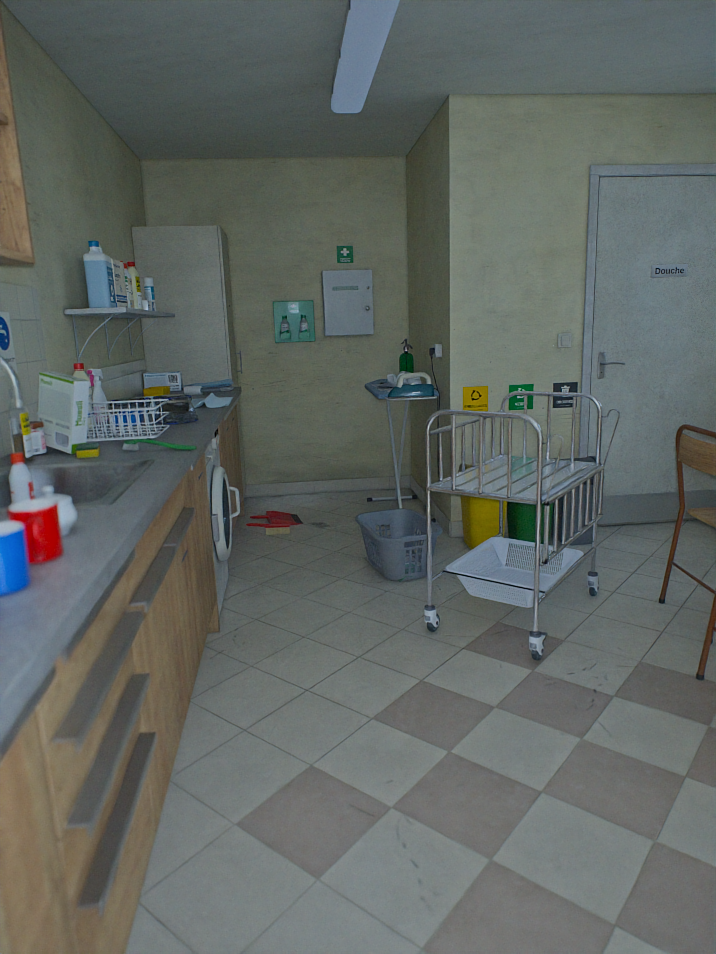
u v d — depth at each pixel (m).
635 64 3.189
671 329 3.915
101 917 1.119
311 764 1.996
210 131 4.022
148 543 1.628
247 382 4.999
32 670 0.797
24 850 0.839
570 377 3.911
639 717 2.171
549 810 1.775
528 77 3.310
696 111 3.660
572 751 2.014
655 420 4.027
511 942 1.403
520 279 3.757
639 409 4.001
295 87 3.334
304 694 2.377
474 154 3.587
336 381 5.067
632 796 1.816
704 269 3.858
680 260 3.832
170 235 4.244
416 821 1.752
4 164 1.615
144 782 1.457
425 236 4.285
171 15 2.528
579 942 1.397
